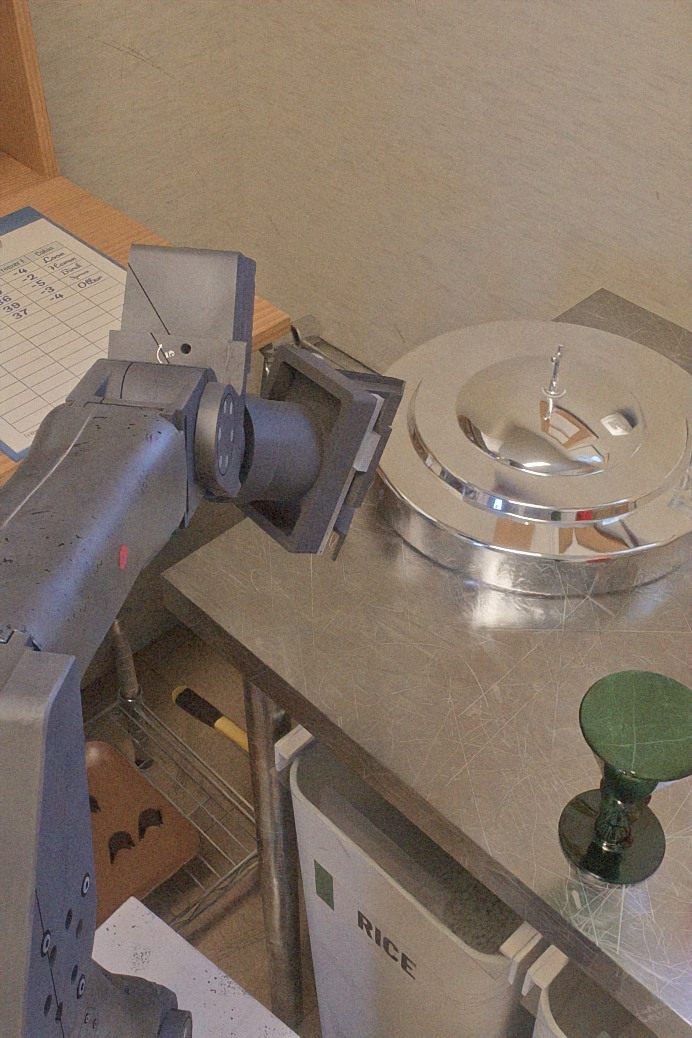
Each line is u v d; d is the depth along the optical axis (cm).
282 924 127.8
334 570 90.8
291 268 161.3
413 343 150.0
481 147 124.7
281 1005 143.2
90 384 49.0
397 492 91.0
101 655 189.8
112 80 135.5
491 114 121.4
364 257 148.5
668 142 107.7
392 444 94.9
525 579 88.0
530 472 90.7
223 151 153.7
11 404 93.3
